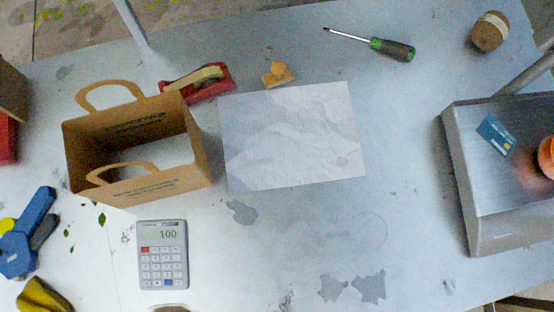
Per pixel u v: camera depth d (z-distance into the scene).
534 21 1.998
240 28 0.961
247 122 0.908
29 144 0.888
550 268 0.844
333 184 0.881
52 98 0.914
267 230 0.857
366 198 0.876
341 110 0.918
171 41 0.950
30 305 0.771
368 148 0.901
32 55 1.893
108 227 0.850
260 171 0.884
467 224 0.838
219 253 0.844
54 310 0.798
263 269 0.839
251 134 0.902
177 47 0.947
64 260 0.831
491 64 0.956
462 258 0.849
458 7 0.992
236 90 0.925
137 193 0.758
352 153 0.896
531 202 0.773
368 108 0.921
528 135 0.806
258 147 0.896
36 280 0.804
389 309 0.823
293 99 0.922
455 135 0.847
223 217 0.861
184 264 0.823
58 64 0.934
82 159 0.725
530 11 2.012
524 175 0.786
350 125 0.910
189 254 0.842
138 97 0.666
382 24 0.972
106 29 1.925
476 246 0.805
